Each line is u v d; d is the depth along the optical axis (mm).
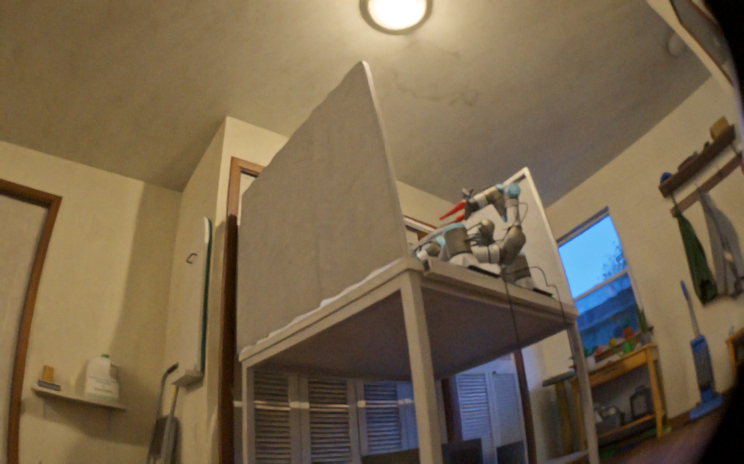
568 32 2020
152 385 2429
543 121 2701
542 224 1946
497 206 1634
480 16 2016
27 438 1793
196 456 1663
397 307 1290
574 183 3337
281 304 1546
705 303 1937
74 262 2537
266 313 1636
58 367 2143
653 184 2609
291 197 1699
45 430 1890
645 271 2554
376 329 1456
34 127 2522
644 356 2108
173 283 2777
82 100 2396
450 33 2134
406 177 3243
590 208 3205
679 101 2328
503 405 2715
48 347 2167
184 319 2140
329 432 1967
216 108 2584
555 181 3312
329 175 1502
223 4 1959
